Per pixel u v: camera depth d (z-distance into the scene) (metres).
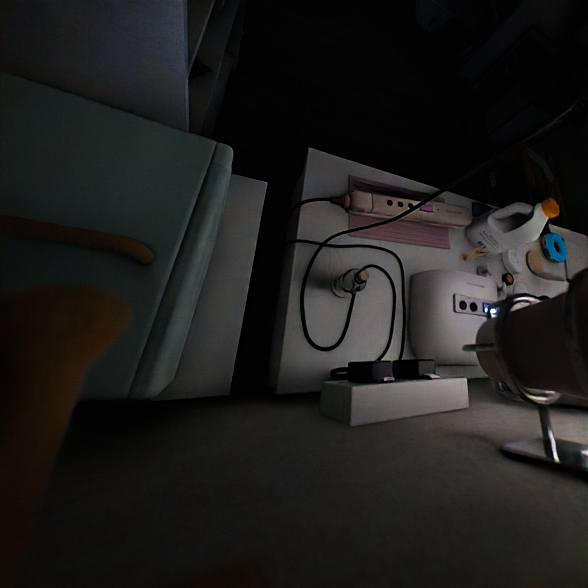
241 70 1.417
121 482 0.168
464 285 0.597
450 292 0.580
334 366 0.500
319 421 0.315
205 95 0.865
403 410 0.314
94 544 0.111
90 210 0.246
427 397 0.333
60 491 0.158
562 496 0.136
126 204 0.259
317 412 0.368
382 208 0.598
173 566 0.097
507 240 0.705
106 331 0.059
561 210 1.762
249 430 0.284
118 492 0.155
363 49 1.929
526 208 0.658
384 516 0.124
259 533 0.114
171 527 0.120
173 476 0.174
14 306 0.052
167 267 0.260
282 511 0.130
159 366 0.238
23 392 0.051
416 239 0.676
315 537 0.111
